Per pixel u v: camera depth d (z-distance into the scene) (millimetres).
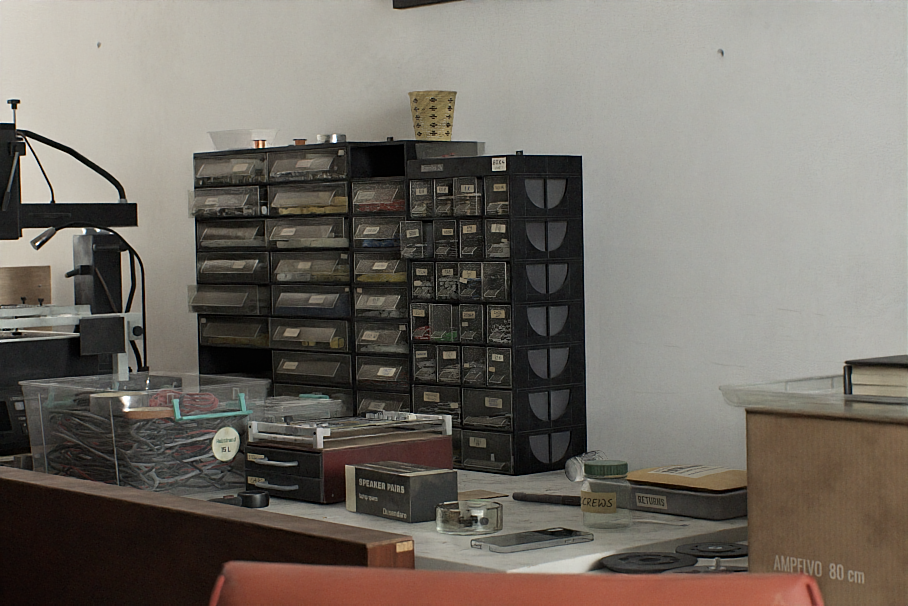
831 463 2167
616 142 3319
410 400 3476
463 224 3369
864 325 2953
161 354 4394
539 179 3403
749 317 3119
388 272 3642
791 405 2260
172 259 4344
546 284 3327
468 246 3353
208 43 4204
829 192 2991
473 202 3325
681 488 2822
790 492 2212
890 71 2899
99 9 4524
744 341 3129
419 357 3479
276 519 2511
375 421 3144
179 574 2630
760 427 2243
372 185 3611
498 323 3340
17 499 2980
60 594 2888
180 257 4320
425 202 3433
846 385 2300
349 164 3576
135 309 4466
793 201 3043
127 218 4227
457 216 3362
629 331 3316
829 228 2994
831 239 2992
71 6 4615
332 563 2361
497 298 3290
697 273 3197
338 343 3654
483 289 3327
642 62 3267
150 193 4399
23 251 4834
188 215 4290
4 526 3016
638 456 3313
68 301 4685
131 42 4430
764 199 3086
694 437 3217
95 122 4559
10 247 4881
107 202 4535
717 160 3155
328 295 3875
